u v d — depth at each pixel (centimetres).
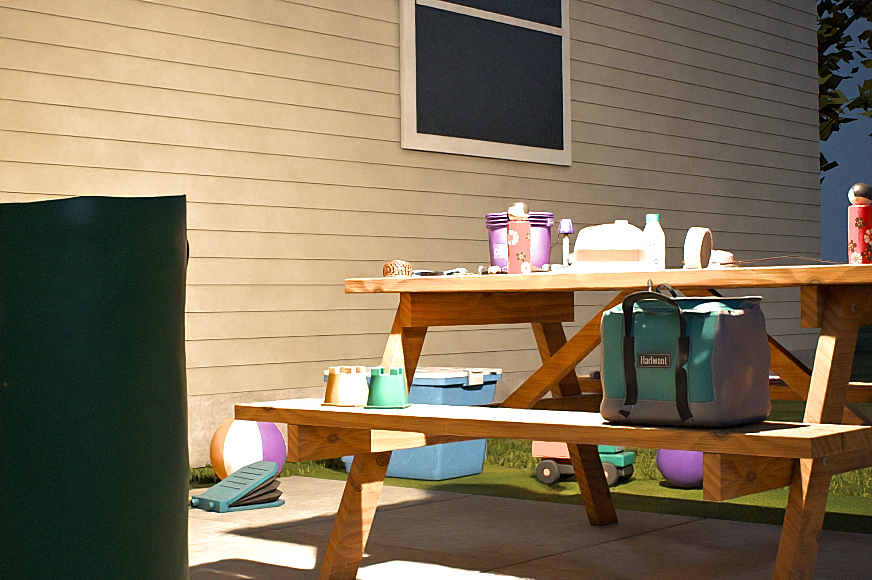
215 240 599.4
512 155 746.9
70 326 144.4
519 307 388.8
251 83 615.6
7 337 145.2
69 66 545.4
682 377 259.6
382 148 677.3
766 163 961.7
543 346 405.7
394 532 417.4
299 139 636.7
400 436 352.2
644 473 545.5
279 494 476.1
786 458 272.3
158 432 149.7
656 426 266.2
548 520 436.2
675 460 496.6
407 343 360.3
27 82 531.5
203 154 595.3
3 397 145.4
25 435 144.6
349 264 659.7
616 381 272.6
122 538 146.1
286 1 631.7
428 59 697.0
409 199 691.2
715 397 256.7
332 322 650.6
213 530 424.8
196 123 592.7
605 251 336.8
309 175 640.7
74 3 547.5
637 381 269.4
